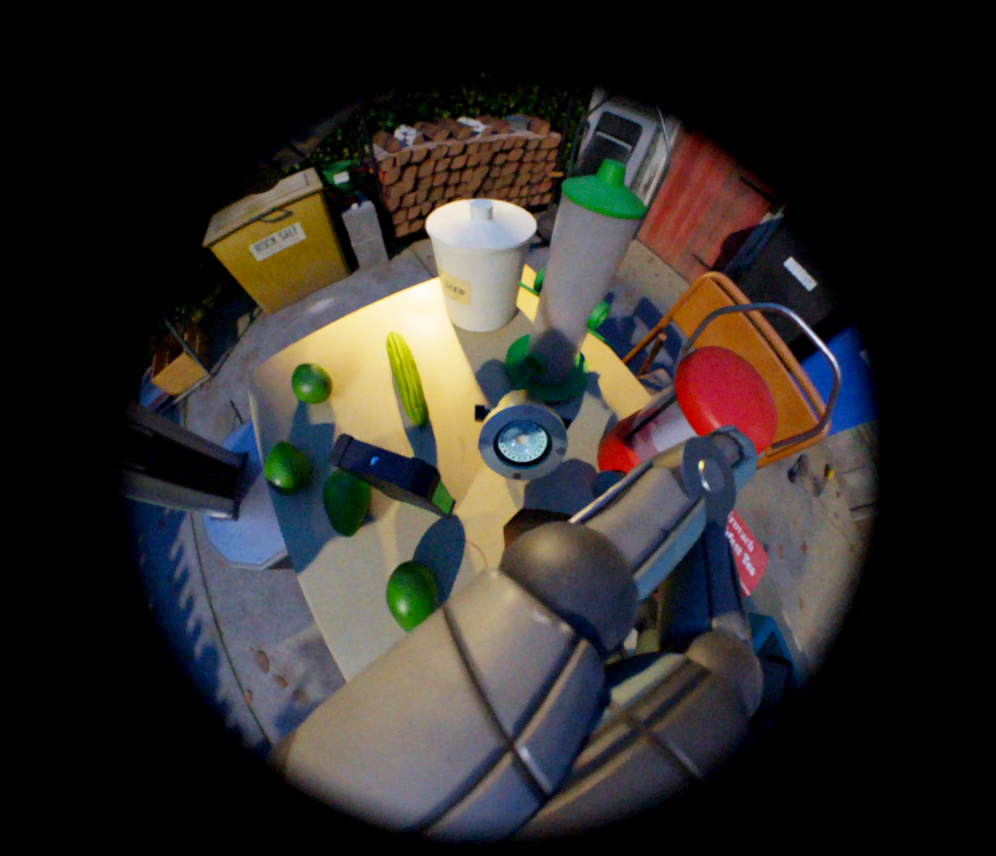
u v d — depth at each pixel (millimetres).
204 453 614
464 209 303
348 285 1430
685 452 52
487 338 423
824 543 1060
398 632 283
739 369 177
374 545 313
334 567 301
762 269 839
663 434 268
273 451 293
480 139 1085
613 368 418
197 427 1084
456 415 375
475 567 313
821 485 1164
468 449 360
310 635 848
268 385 378
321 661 820
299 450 317
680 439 249
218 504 661
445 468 350
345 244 1587
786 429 402
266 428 353
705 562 54
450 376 395
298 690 767
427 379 392
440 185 1253
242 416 1119
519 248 295
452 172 1213
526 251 316
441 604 297
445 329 425
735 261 1240
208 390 1159
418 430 365
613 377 412
